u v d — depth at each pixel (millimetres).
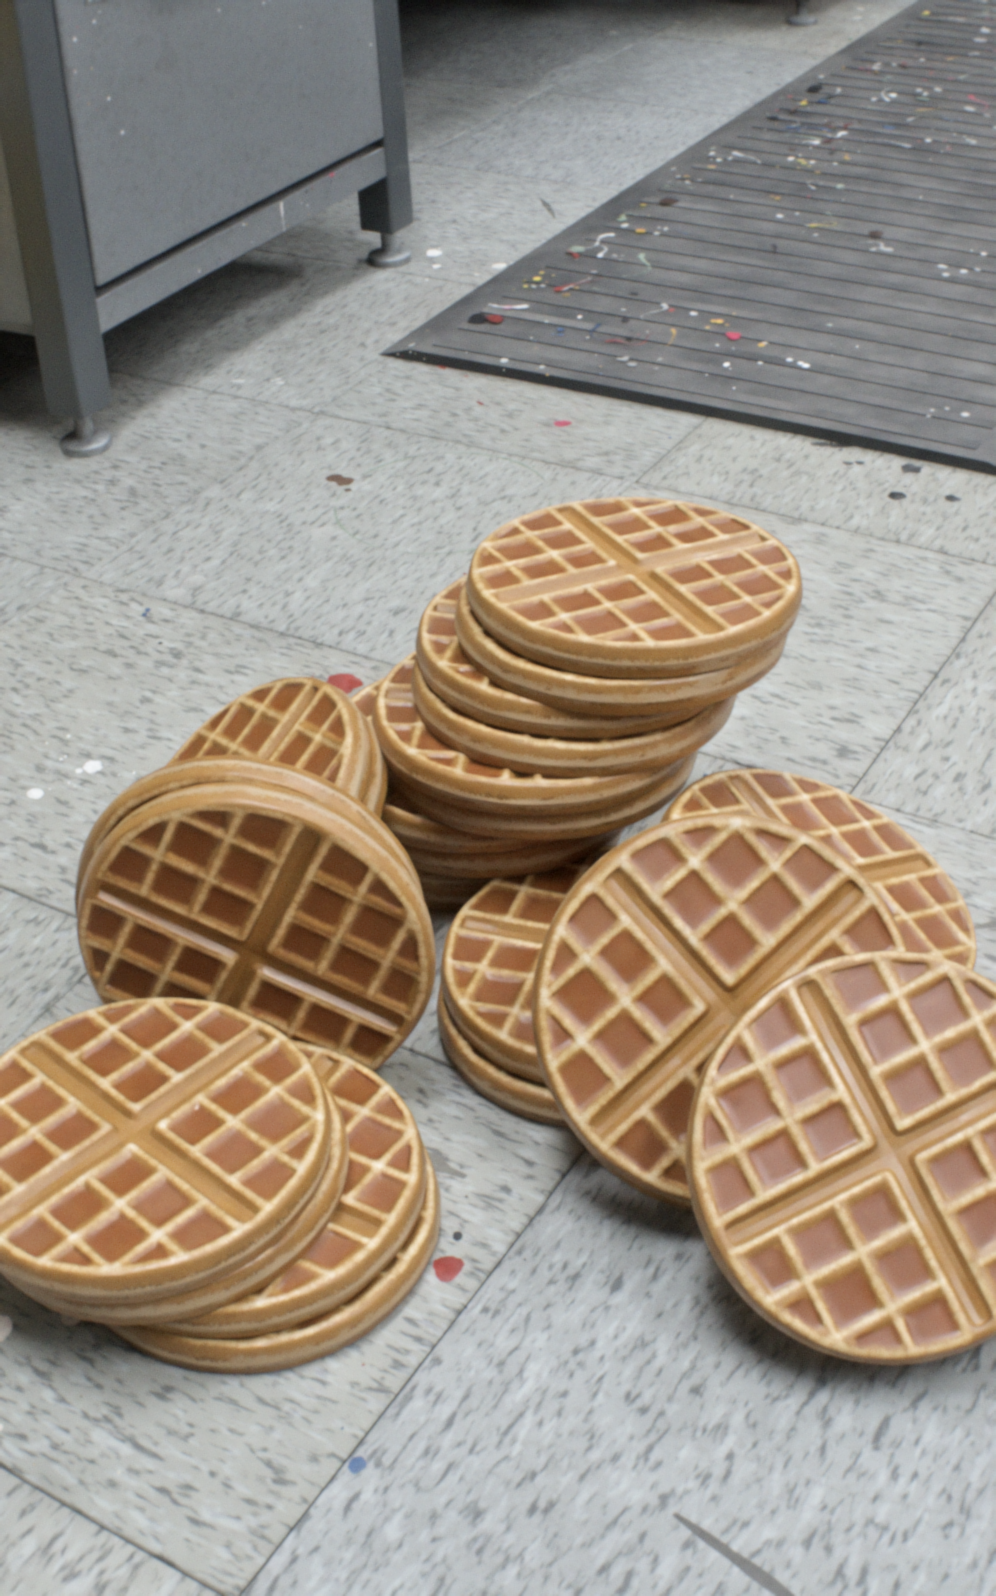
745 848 892
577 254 1879
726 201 1994
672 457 1538
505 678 988
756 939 886
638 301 1778
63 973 1070
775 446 1545
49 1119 871
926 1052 834
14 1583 758
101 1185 837
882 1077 832
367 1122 915
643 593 1003
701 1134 826
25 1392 838
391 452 1573
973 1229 812
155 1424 822
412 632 1342
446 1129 959
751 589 1005
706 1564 751
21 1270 806
